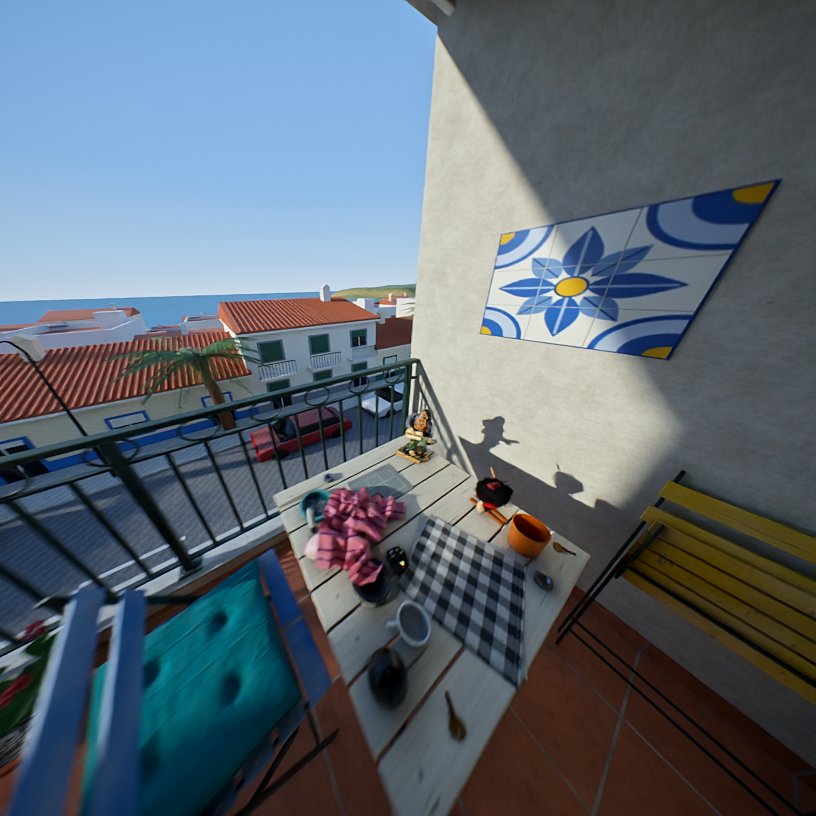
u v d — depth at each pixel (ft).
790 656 1.568
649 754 1.950
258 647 1.737
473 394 3.378
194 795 1.233
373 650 1.365
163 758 1.344
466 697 1.199
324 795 1.829
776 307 1.432
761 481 1.636
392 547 1.905
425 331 3.805
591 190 1.922
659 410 1.940
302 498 2.301
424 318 3.749
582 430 2.415
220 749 1.353
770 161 1.335
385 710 1.169
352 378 3.387
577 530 2.716
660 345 1.829
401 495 2.380
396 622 1.389
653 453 2.036
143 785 1.270
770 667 1.644
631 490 2.224
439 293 3.391
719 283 1.566
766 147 1.334
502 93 2.218
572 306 2.199
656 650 2.378
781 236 1.365
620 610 2.573
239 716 1.454
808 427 1.450
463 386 3.483
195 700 1.514
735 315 1.549
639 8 1.536
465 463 3.862
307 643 1.839
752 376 1.558
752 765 1.893
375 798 1.812
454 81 2.517
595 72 1.748
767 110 1.306
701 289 1.615
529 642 1.377
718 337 1.623
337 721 2.141
